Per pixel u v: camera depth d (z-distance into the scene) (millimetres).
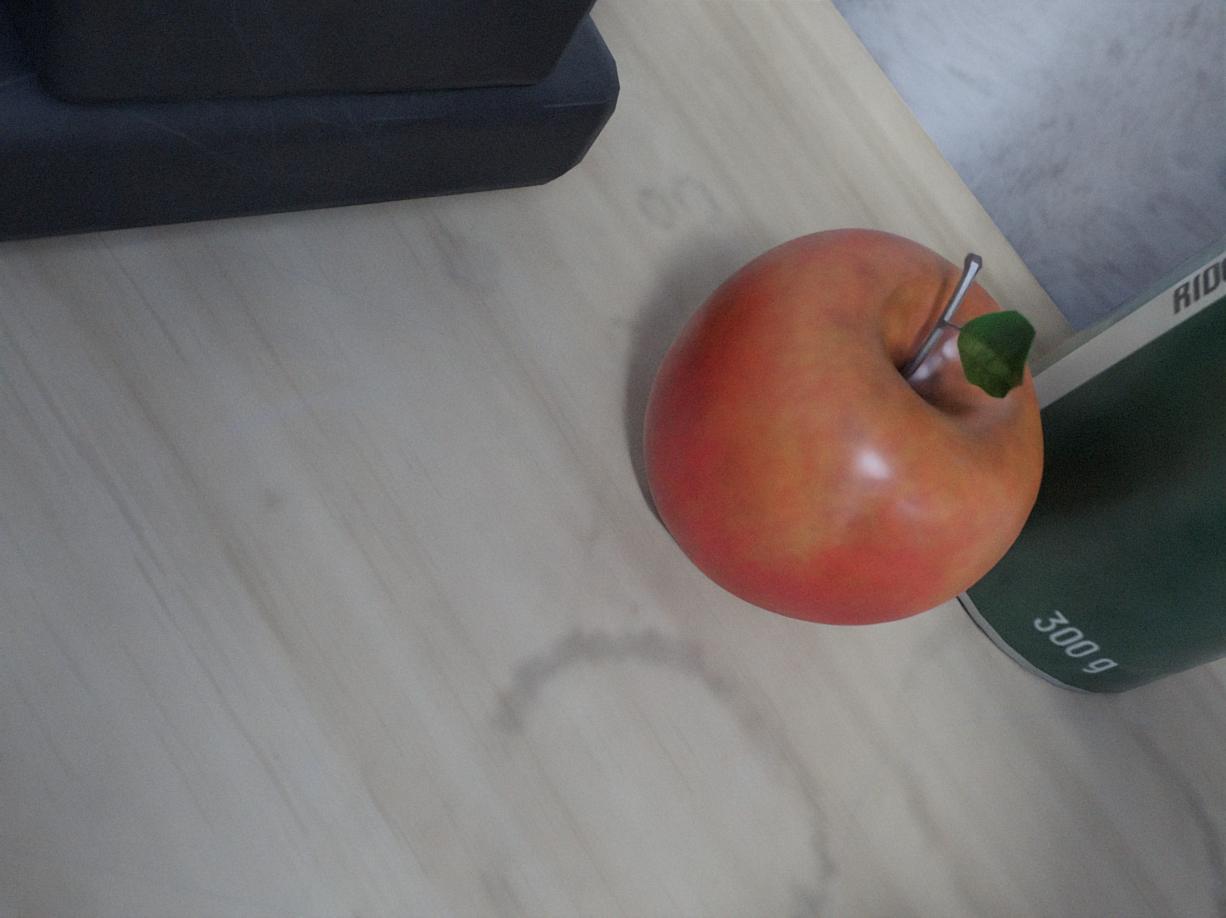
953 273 171
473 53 166
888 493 151
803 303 159
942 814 198
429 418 183
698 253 231
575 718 172
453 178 194
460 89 179
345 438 175
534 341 201
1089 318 297
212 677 150
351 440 175
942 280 169
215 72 146
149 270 172
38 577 146
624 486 196
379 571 168
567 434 195
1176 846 221
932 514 153
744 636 194
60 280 164
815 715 194
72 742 140
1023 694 220
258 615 157
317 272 186
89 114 146
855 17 304
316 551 164
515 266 206
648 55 251
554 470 191
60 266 165
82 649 145
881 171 274
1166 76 263
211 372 169
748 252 239
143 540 154
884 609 167
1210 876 222
